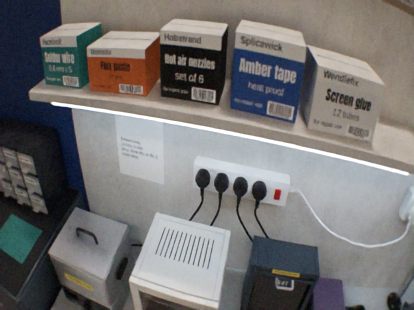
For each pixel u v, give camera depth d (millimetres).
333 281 733
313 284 628
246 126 485
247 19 557
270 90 480
